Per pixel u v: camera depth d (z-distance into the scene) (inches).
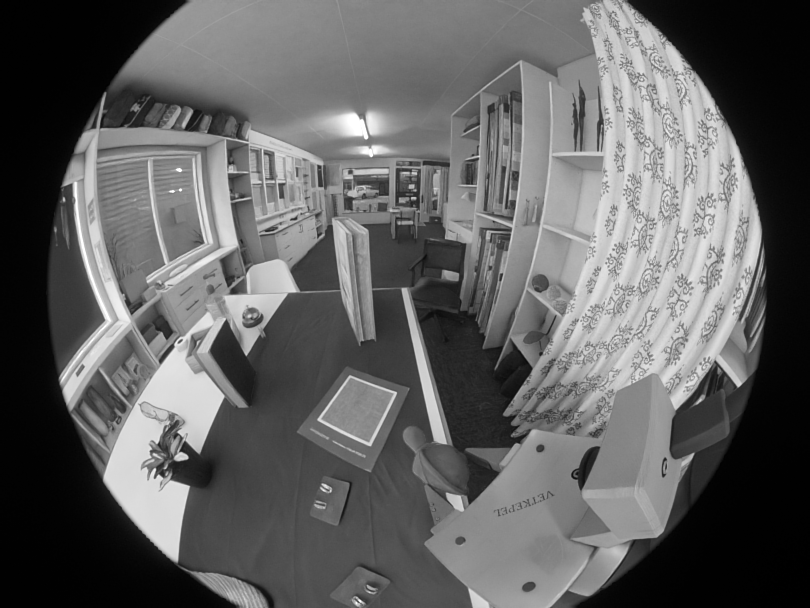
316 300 29.06
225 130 45.20
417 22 20.09
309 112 71.16
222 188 59.11
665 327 10.39
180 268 45.17
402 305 28.52
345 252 17.04
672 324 9.39
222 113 39.44
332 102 64.79
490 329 63.54
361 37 24.99
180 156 36.77
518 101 36.57
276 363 17.71
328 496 7.81
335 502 7.46
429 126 107.47
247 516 4.80
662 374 9.47
